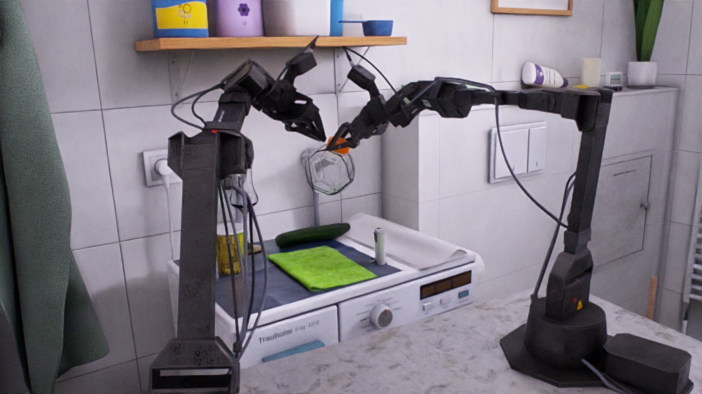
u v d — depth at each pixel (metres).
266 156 1.463
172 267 1.274
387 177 1.665
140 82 1.253
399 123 1.110
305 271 1.205
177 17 1.145
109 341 1.324
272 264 1.261
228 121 0.860
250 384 0.909
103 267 1.285
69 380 1.289
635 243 2.266
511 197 1.778
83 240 1.249
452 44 1.744
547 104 0.857
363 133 1.084
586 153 0.856
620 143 2.068
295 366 0.959
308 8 1.263
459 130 1.596
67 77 1.169
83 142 1.211
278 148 1.478
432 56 1.708
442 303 1.275
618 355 0.861
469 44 1.783
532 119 1.764
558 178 1.897
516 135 1.705
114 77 1.221
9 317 1.088
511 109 1.701
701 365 0.923
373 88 1.125
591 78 1.987
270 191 1.489
